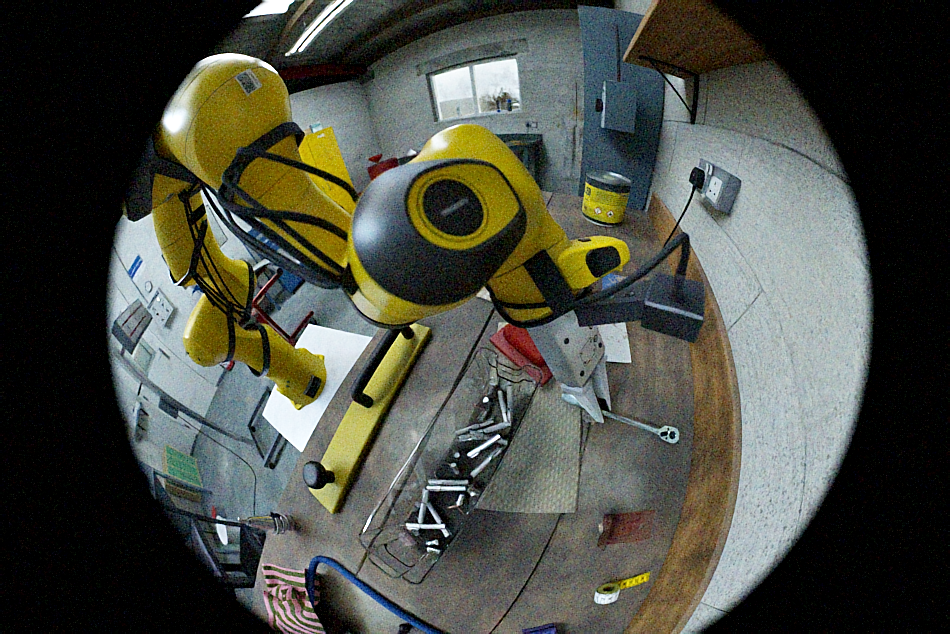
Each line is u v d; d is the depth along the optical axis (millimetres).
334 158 1988
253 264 1679
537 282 157
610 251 154
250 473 682
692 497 137
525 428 281
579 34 834
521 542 173
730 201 204
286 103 60
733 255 224
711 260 303
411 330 386
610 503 189
